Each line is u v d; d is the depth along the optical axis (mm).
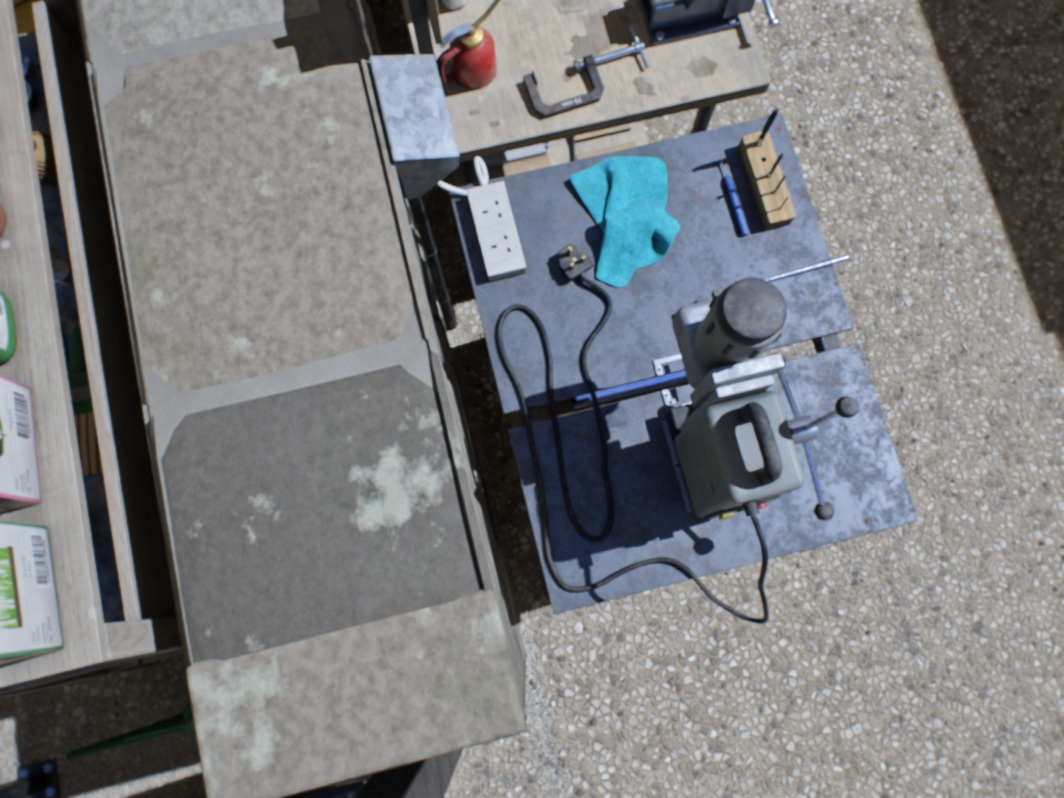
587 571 1364
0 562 967
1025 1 2552
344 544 1134
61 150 1380
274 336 1190
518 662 1407
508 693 1097
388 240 1227
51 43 1427
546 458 1399
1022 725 2144
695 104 1547
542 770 2112
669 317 1449
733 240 1478
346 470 1153
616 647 2172
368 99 1276
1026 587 2211
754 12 2533
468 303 2349
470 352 2321
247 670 1099
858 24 2531
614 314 1449
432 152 1263
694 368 1140
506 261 1434
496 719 1090
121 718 2127
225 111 1258
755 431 1058
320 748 1082
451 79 1513
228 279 1206
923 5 2546
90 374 1307
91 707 2131
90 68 1282
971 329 2348
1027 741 2136
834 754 2126
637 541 1374
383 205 1238
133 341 1196
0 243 1158
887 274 2377
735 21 1546
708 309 1149
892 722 2142
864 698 2153
